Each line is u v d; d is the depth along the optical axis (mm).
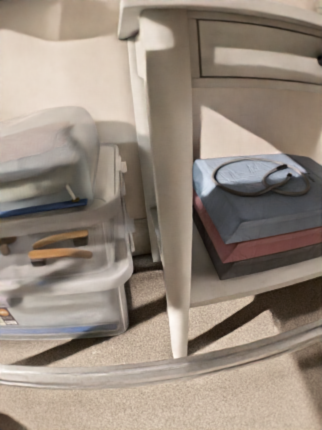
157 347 691
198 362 438
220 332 716
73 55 660
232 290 565
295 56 320
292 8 248
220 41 303
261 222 525
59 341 707
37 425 468
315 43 309
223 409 515
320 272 579
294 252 598
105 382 403
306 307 744
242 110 819
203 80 332
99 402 547
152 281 908
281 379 558
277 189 583
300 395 504
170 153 365
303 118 856
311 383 525
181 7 256
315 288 803
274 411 484
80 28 619
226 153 890
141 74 551
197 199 755
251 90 787
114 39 655
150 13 263
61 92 711
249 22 292
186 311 545
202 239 718
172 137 353
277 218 525
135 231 972
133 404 545
